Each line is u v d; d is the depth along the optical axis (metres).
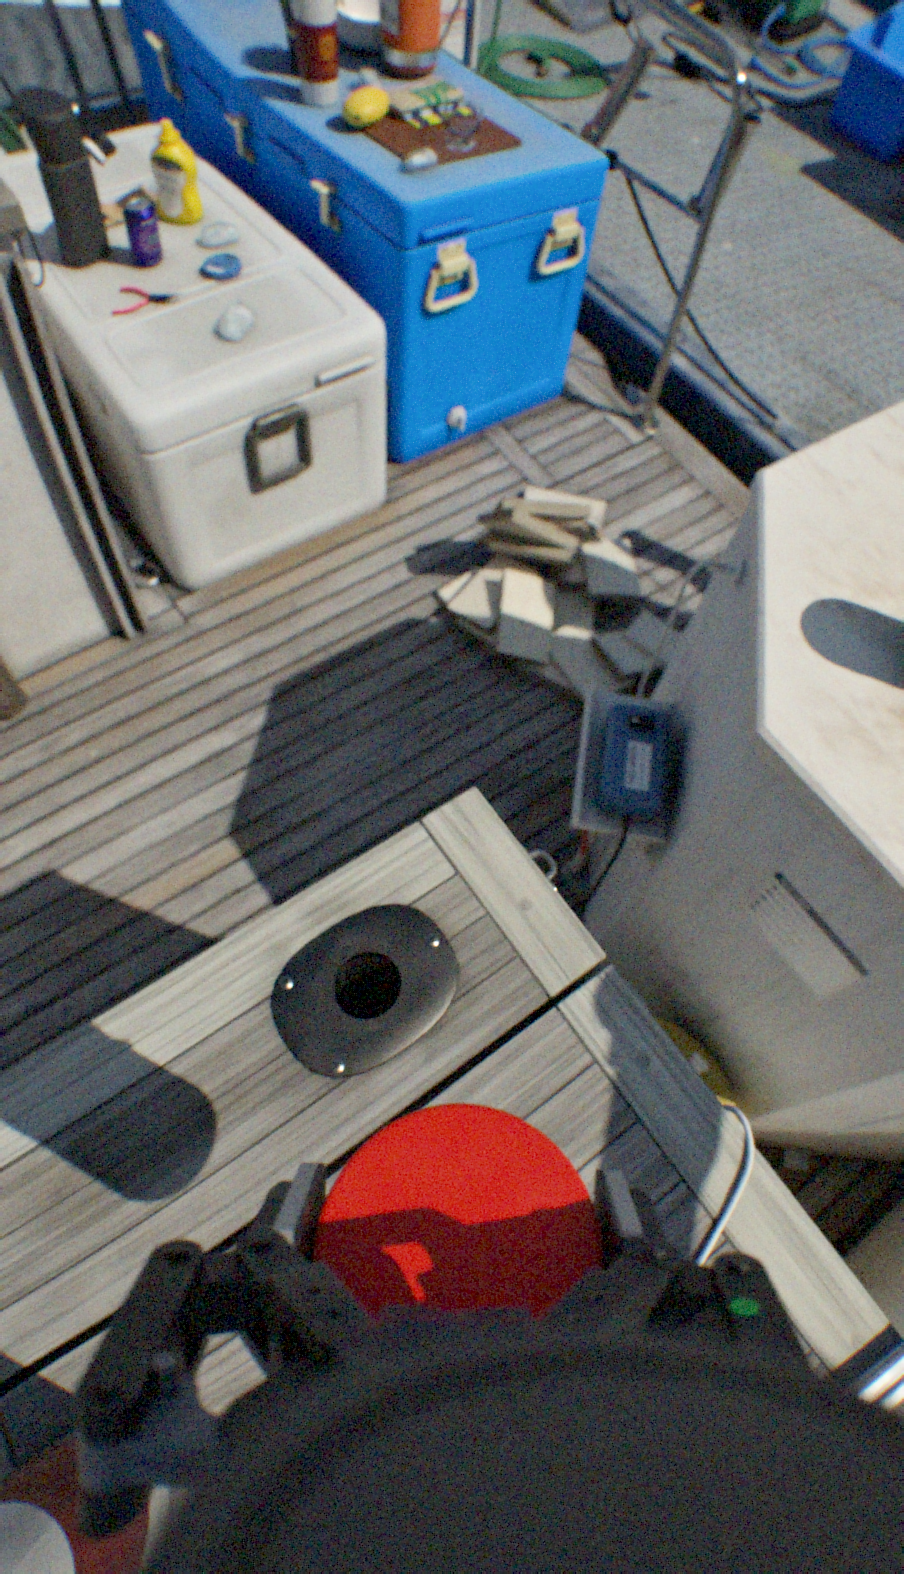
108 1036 0.518
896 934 0.706
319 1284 0.171
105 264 1.485
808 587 0.787
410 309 1.551
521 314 1.739
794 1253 0.497
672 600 1.782
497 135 1.503
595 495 1.896
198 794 1.488
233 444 1.448
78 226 1.399
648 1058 0.541
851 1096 0.920
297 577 1.719
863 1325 0.479
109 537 1.389
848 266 2.468
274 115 1.520
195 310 1.432
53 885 1.392
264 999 0.537
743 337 2.213
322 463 1.617
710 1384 0.053
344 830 1.482
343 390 1.503
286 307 1.452
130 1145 0.492
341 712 1.589
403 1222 0.219
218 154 1.805
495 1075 0.529
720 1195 0.509
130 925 1.375
